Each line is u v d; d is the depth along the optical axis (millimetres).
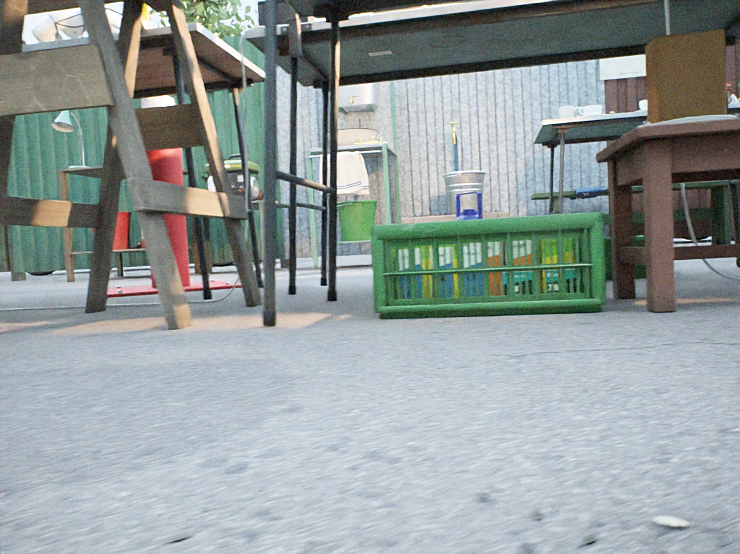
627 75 4291
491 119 4496
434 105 4559
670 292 1009
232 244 1544
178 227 2501
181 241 2513
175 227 2492
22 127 5185
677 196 4279
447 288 1108
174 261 1199
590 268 1057
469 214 2010
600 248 1049
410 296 1119
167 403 569
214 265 6805
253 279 1578
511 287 1086
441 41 1869
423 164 4604
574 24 1783
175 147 1620
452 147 4540
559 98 4394
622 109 4330
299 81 2227
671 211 1002
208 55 1977
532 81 4412
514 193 4494
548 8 1619
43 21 2408
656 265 1010
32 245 5233
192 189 1335
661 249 1008
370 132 4105
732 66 4171
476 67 2122
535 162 4438
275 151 1093
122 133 1147
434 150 4565
